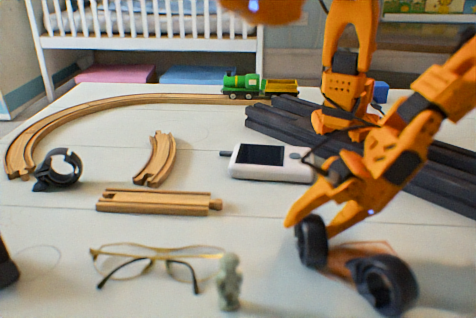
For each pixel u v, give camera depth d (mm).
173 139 664
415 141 341
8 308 366
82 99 882
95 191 544
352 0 494
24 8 2396
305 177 552
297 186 555
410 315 359
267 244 445
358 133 569
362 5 482
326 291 384
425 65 2684
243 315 359
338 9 498
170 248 437
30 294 381
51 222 482
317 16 2610
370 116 621
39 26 2127
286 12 279
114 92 926
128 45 2108
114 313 361
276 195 535
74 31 2103
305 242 394
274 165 559
